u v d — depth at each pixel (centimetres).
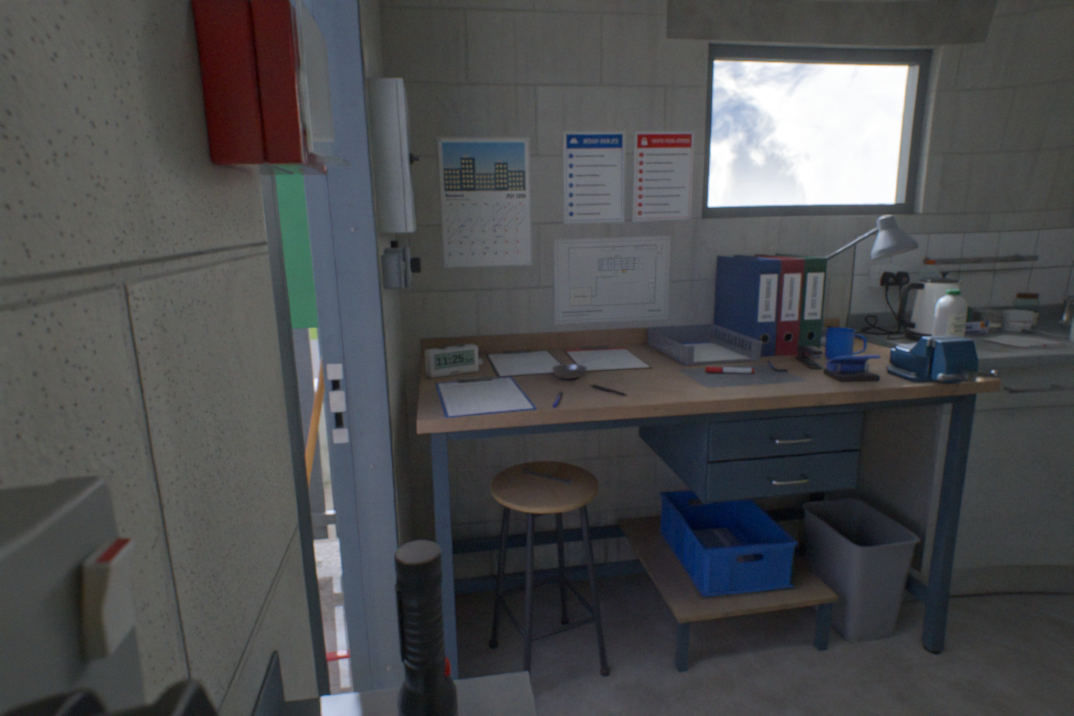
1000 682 180.5
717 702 171.6
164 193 27.3
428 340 210.2
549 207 209.2
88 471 20.2
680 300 223.8
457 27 193.0
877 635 194.1
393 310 172.3
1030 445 200.0
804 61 218.2
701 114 210.7
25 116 18.4
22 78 18.6
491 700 40.6
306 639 49.5
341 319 134.1
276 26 32.2
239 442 35.8
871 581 187.5
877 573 187.0
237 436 35.5
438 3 190.7
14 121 18.0
